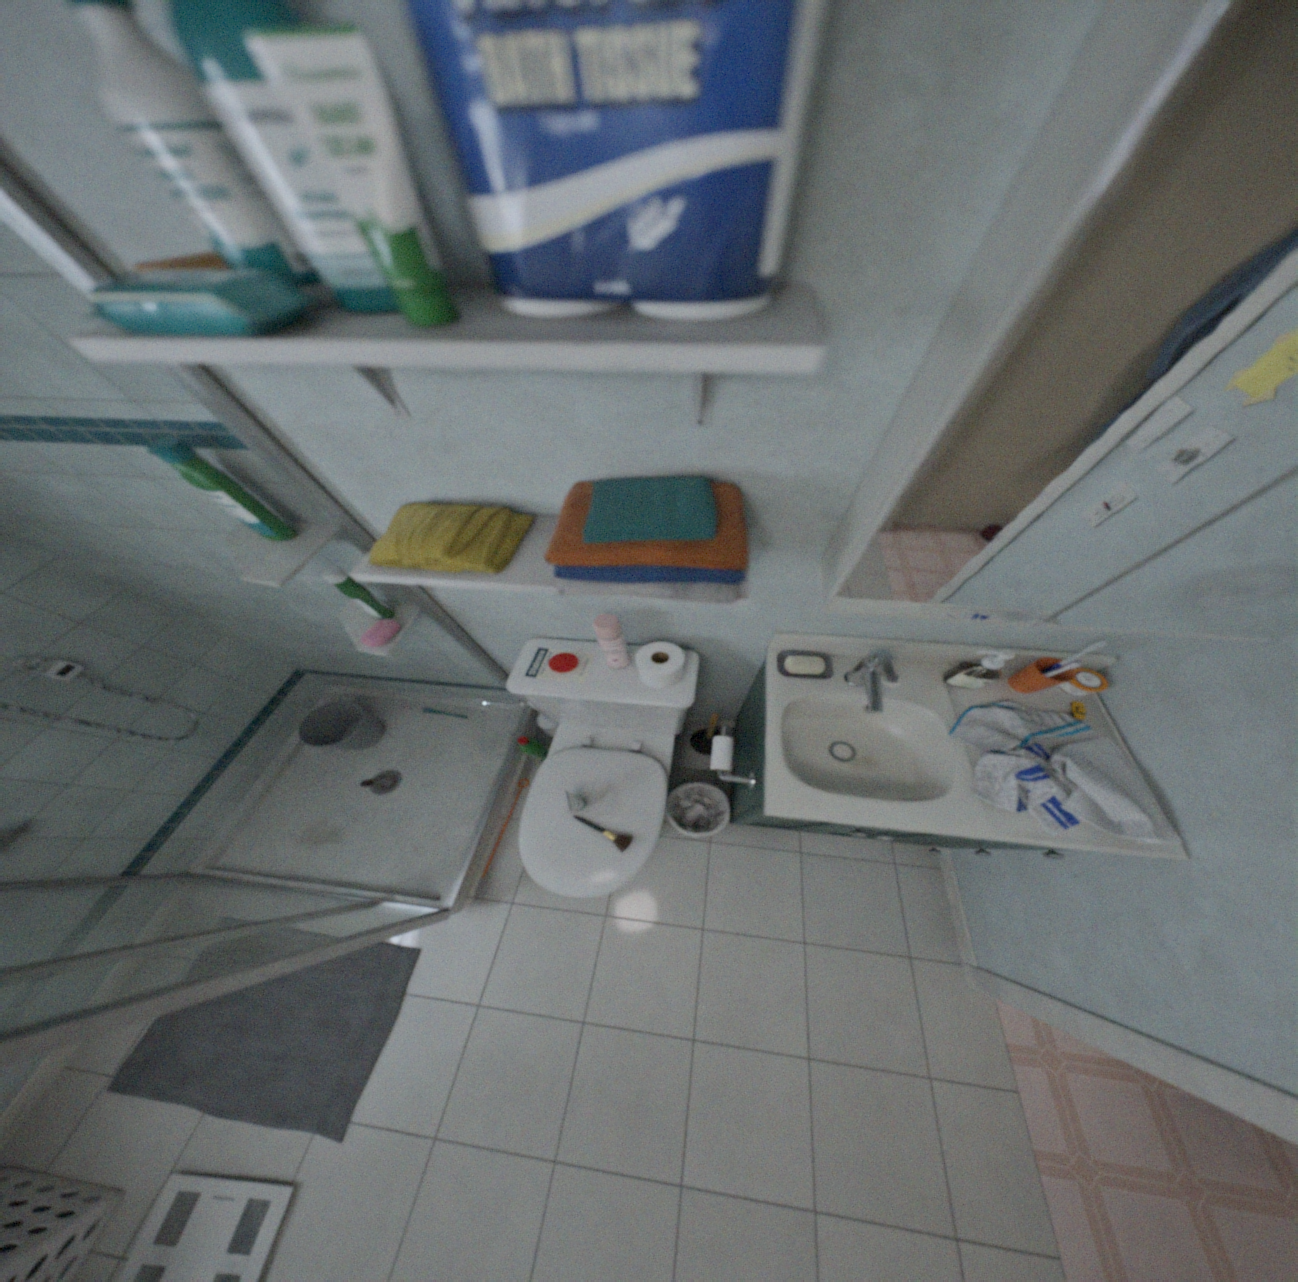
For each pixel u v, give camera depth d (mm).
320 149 248
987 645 936
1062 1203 974
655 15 202
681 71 215
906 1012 1186
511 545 630
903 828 773
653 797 1174
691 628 1014
